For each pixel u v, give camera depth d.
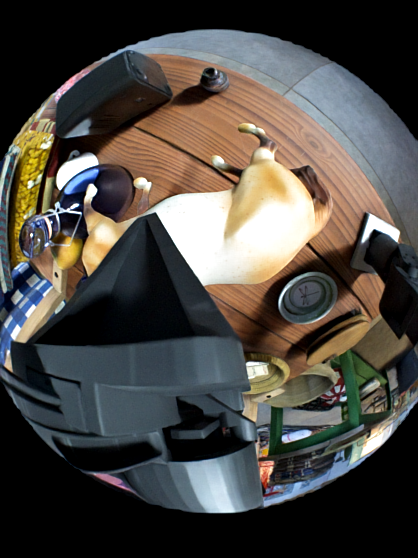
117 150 0.223
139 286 0.062
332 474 1.923
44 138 0.134
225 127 0.199
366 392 1.057
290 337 0.358
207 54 0.379
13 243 0.185
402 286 0.129
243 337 0.371
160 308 0.055
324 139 0.182
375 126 0.411
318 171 0.209
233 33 0.207
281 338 0.365
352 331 0.276
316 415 1.896
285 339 0.368
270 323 0.344
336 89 0.371
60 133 0.107
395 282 0.141
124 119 0.175
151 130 0.206
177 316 0.053
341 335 0.283
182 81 0.161
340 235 0.246
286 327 0.346
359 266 0.253
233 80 0.156
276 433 0.792
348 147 0.539
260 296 0.317
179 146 0.218
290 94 0.471
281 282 0.299
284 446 0.672
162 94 0.145
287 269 0.287
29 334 0.237
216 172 0.237
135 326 0.053
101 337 0.052
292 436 2.297
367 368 0.928
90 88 0.078
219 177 0.236
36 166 0.147
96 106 0.101
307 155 0.201
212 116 0.192
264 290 0.311
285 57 0.324
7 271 0.167
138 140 0.215
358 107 0.388
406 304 0.127
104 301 0.059
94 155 0.224
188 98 0.178
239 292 0.318
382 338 1.037
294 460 0.535
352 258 0.257
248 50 0.336
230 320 0.351
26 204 0.172
